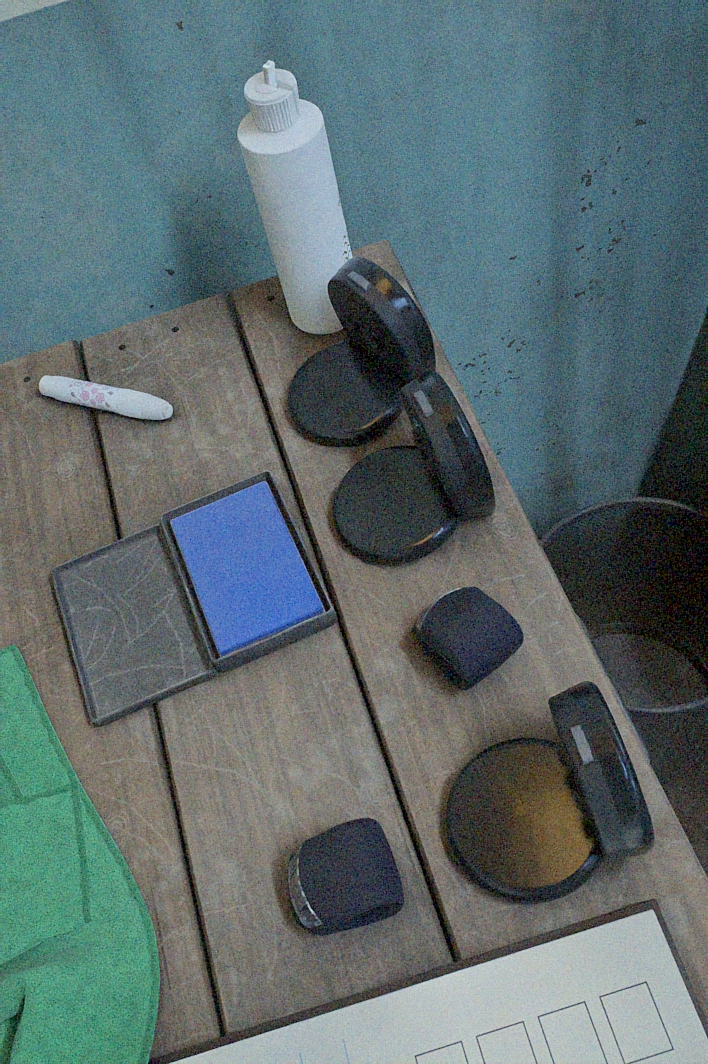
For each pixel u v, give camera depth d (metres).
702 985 0.446
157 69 0.648
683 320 0.997
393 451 0.609
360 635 0.565
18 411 0.698
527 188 0.811
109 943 0.492
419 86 0.711
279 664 0.562
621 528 1.284
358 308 0.603
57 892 0.506
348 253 0.656
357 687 0.549
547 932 0.468
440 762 0.519
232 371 0.687
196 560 0.591
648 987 0.437
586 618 1.388
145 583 0.602
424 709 0.536
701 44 0.752
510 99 0.741
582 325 0.959
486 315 0.911
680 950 0.455
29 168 0.675
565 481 1.162
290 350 0.690
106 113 0.661
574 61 0.732
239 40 0.648
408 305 0.590
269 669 0.562
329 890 0.458
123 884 0.508
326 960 0.475
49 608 0.606
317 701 0.547
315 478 0.628
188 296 0.797
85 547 0.627
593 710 0.432
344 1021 0.448
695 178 0.855
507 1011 0.440
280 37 0.655
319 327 0.686
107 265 0.753
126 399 0.665
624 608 1.387
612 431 1.111
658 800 0.492
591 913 0.469
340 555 0.595
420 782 0.515
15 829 0.527
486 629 0.514
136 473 0.652
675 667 1.326
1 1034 0.478
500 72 0.721
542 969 0.447
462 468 0.535
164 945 0.491
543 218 0.840
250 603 0.570
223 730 0.546
